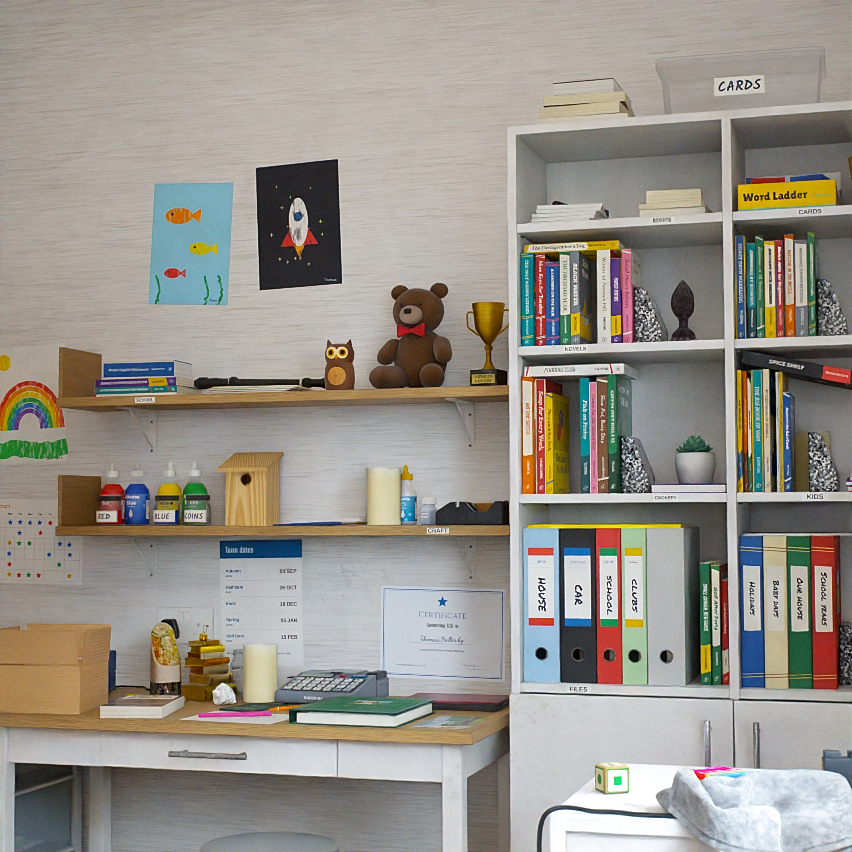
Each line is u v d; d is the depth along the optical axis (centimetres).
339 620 371.9
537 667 328.2
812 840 175.8
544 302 333.0
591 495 324.2
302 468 376.4
